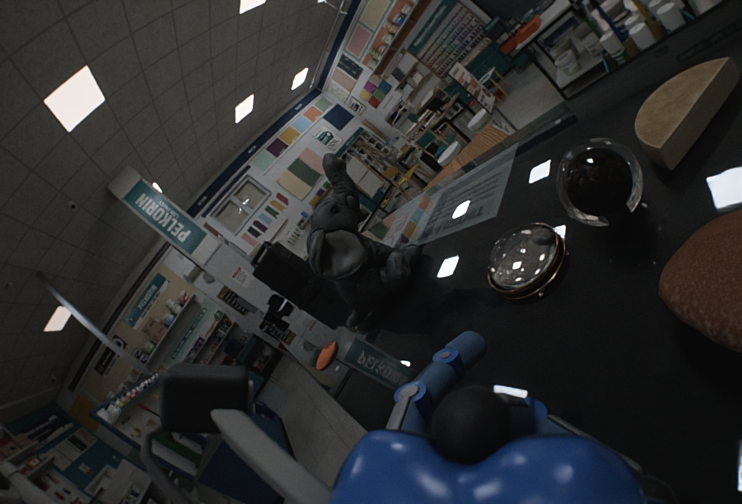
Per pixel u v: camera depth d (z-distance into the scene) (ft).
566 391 0.529
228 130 19.071
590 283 0.649
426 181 17.103
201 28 9.258
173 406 0.187
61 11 3.651
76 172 8.033
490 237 1.263
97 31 5.152
